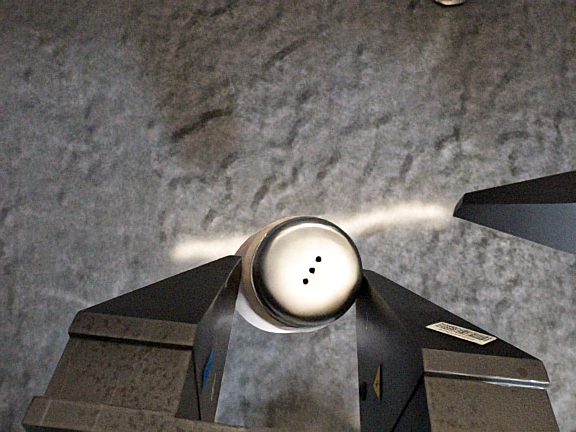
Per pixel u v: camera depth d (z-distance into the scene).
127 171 0.381
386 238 0.373
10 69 0.406
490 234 0.378
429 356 0.097
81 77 0.407
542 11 0.457
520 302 0.361
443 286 0.362
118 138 0.390
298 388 0.333
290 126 0.401
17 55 0.411
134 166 0.382
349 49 0.431
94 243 0.360
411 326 0.113
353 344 0.345
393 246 0.371
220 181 0.382
